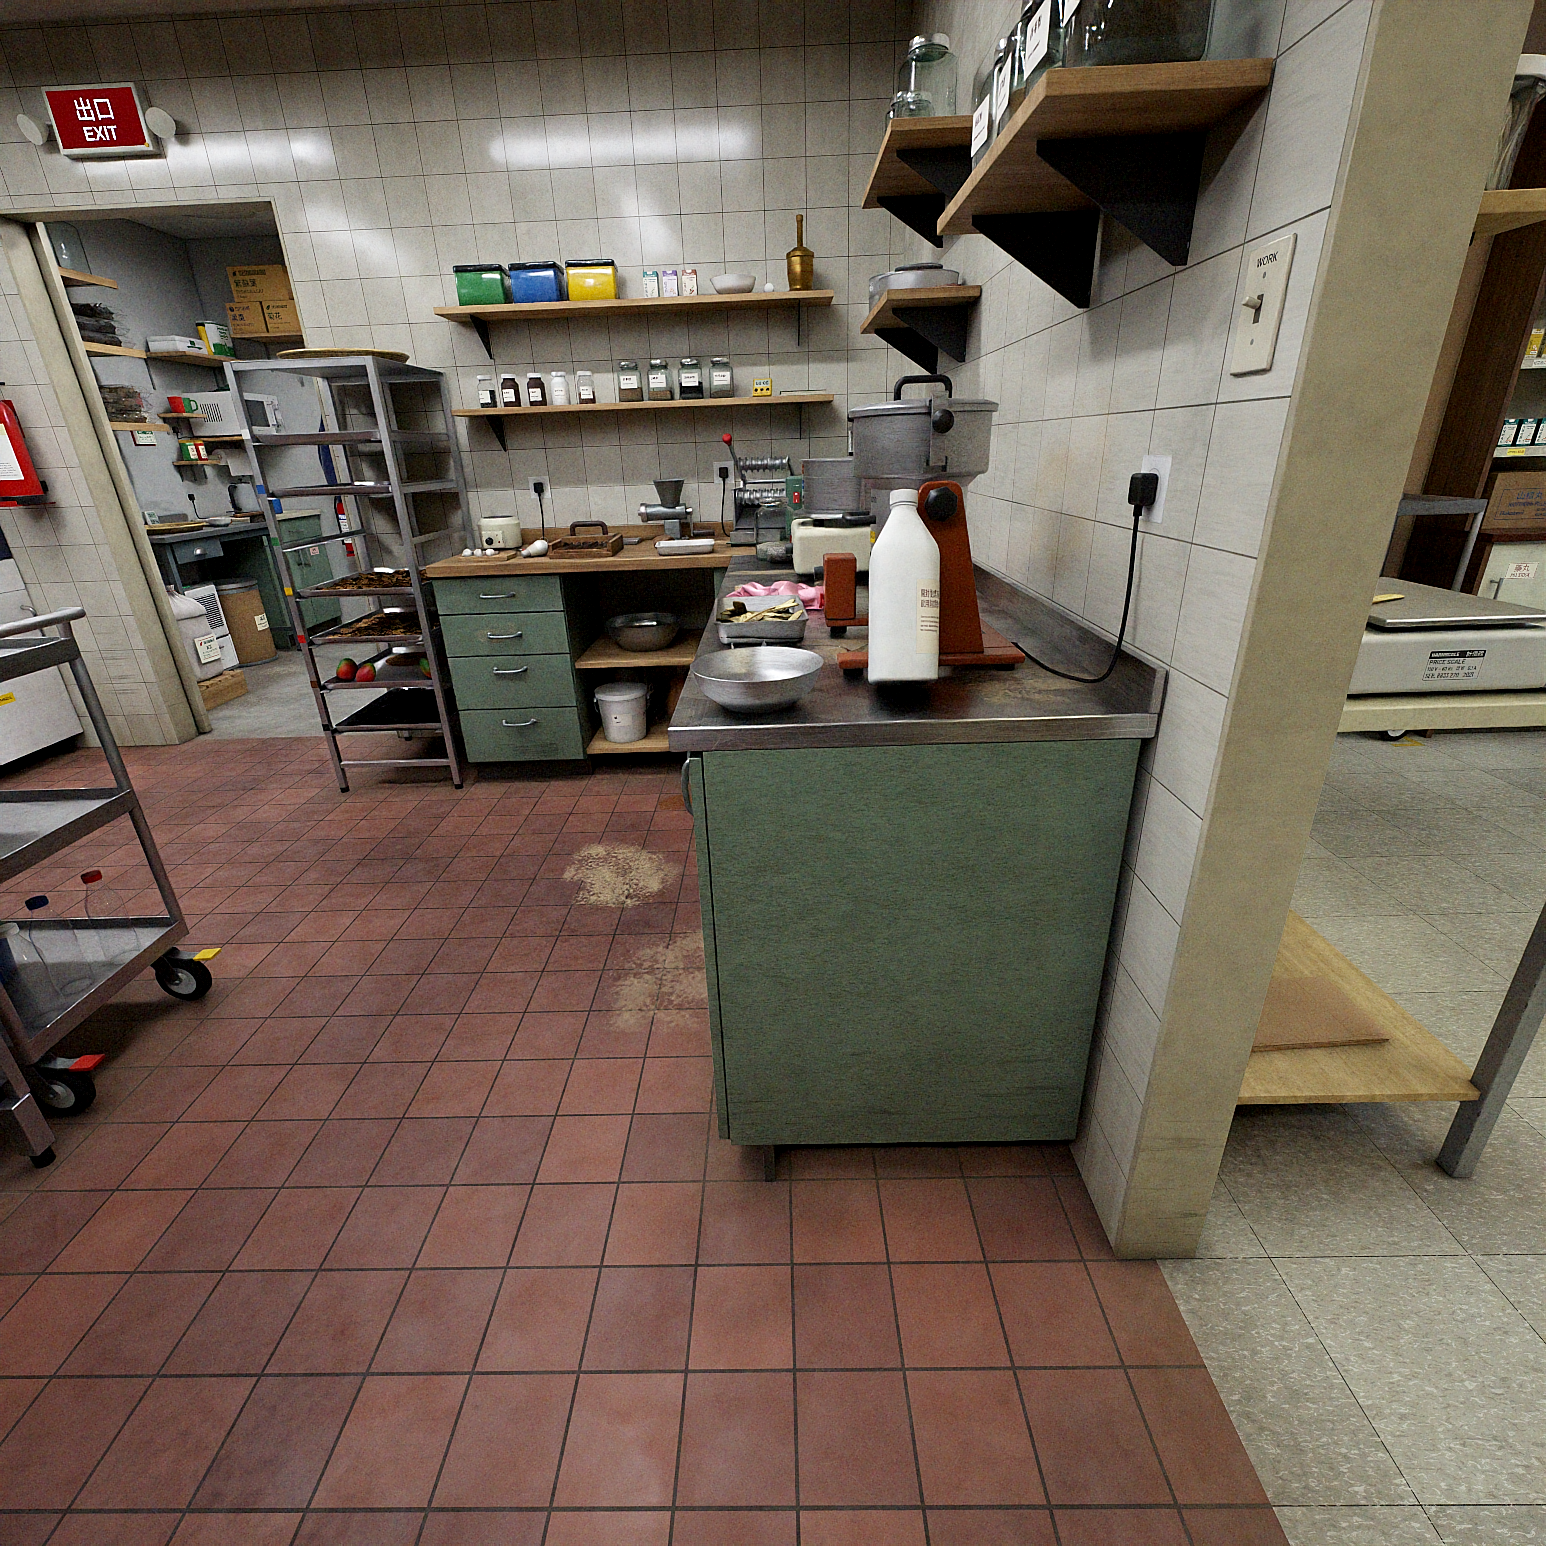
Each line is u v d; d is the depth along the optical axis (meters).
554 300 2.762
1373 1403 1.017
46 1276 1.244
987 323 1.773
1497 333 2.778
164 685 3.538
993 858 1.096
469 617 2.783
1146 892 1.071
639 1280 1.203
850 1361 1.086
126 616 3.397
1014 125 0.855
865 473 1.211
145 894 2.356
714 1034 1.231
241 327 5.079
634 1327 1.139
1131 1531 0.907
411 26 2.598
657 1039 1.694
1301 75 0.717
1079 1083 1.258
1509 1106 1.447
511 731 2.953
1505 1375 1.041
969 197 1.070
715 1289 1.186
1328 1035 1.356
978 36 1.779
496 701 2.907
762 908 1.134
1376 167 0.661
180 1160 1.444
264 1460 1.003
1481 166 0.660
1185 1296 1.151
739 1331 1.128
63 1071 1.511
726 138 2.707
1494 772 2.812
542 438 3.094
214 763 3.380
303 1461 1.001
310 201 2.794
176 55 2.636
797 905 1.131
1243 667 0.834
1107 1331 1.110
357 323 2.944
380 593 2.746
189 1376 1.099
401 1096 1.569
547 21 2.589
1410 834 2.413
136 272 4.736
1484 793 2.658
